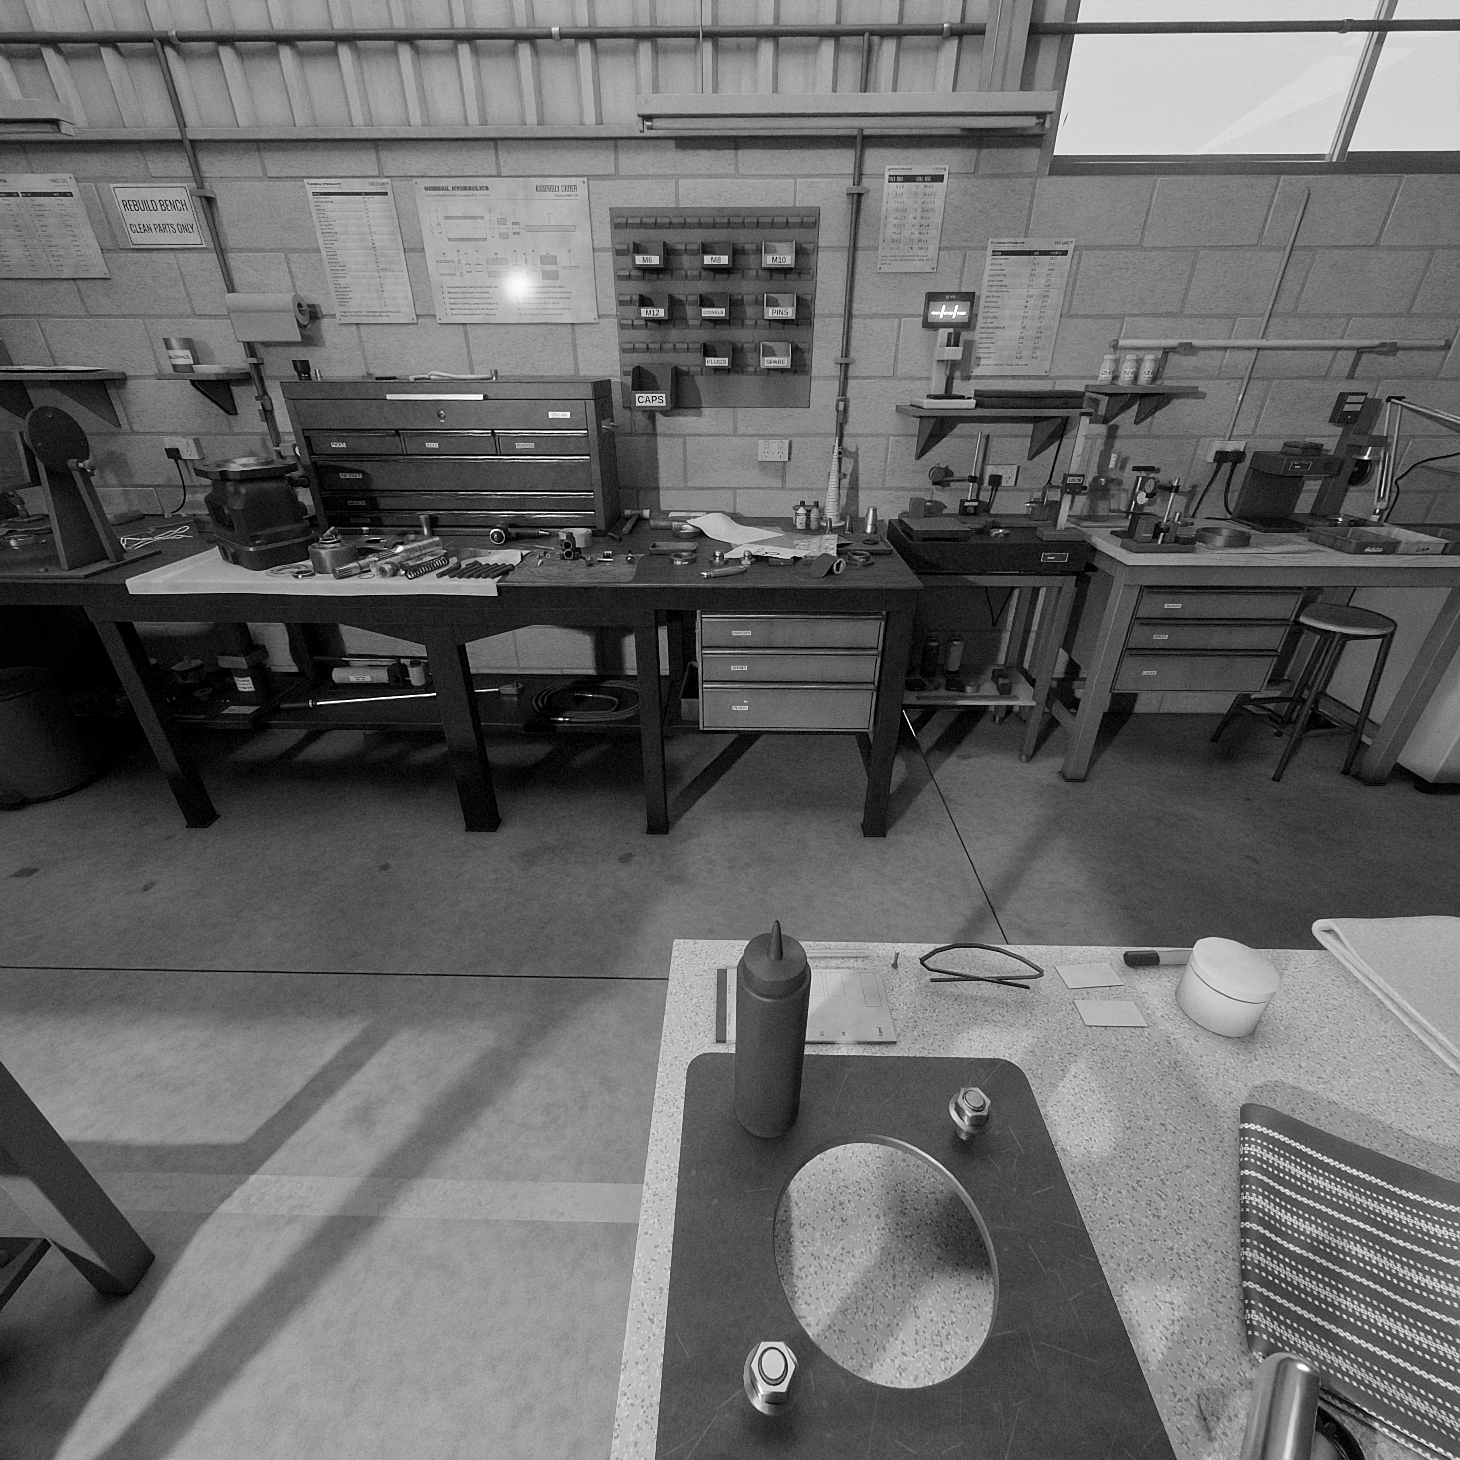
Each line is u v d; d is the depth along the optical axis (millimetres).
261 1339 1157
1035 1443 397
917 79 2161
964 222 2330
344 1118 1494
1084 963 852
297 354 2567
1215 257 2361
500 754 2867
